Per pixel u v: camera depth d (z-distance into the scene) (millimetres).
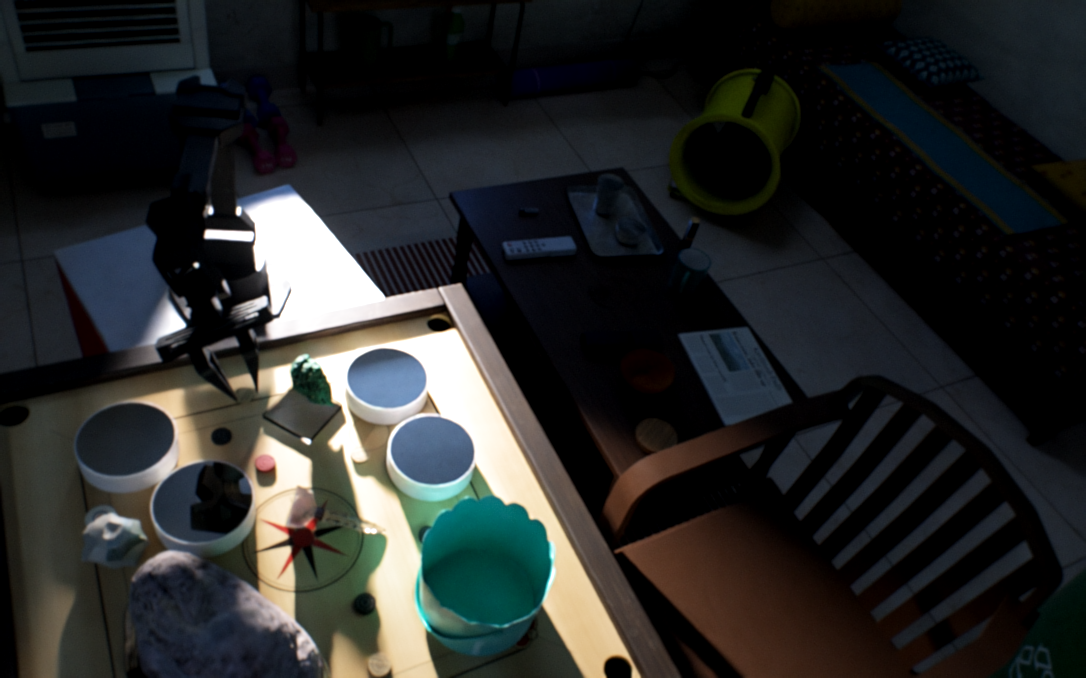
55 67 2395
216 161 1429
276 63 3104
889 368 2758
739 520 1727
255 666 1000
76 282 1589
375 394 1422
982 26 3369
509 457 1438
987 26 3351
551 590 1289
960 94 3228
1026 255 2575
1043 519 2446
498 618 1239
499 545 1301
